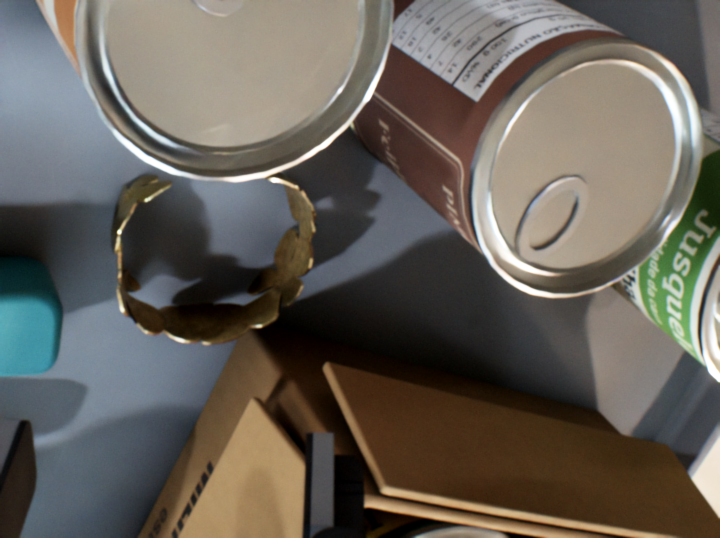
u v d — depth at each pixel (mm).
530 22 325
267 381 388
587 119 314
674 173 329
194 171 287
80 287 395
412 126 343
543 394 465
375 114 369
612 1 410
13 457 276
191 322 396
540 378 461
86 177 382
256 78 285
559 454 384
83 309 398
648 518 370
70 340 400
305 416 360
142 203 390
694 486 407
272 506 345
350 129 400
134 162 384
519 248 321
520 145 311
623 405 480
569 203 322
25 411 406
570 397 470
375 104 368
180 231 397
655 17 418
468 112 316
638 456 409
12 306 355
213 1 275
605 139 318
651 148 324
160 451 426
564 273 330
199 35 278
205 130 287
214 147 289
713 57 431
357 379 369
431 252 426
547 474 368
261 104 288
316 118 293
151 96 280
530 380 460
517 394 454
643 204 330
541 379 462
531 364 457
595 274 334
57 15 297
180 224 396
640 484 390
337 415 365
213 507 369
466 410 383
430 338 439
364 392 364
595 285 332
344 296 423
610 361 469
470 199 310
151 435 422
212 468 400
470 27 338
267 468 352
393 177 411
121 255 382
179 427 424
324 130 295
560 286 332
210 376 420
